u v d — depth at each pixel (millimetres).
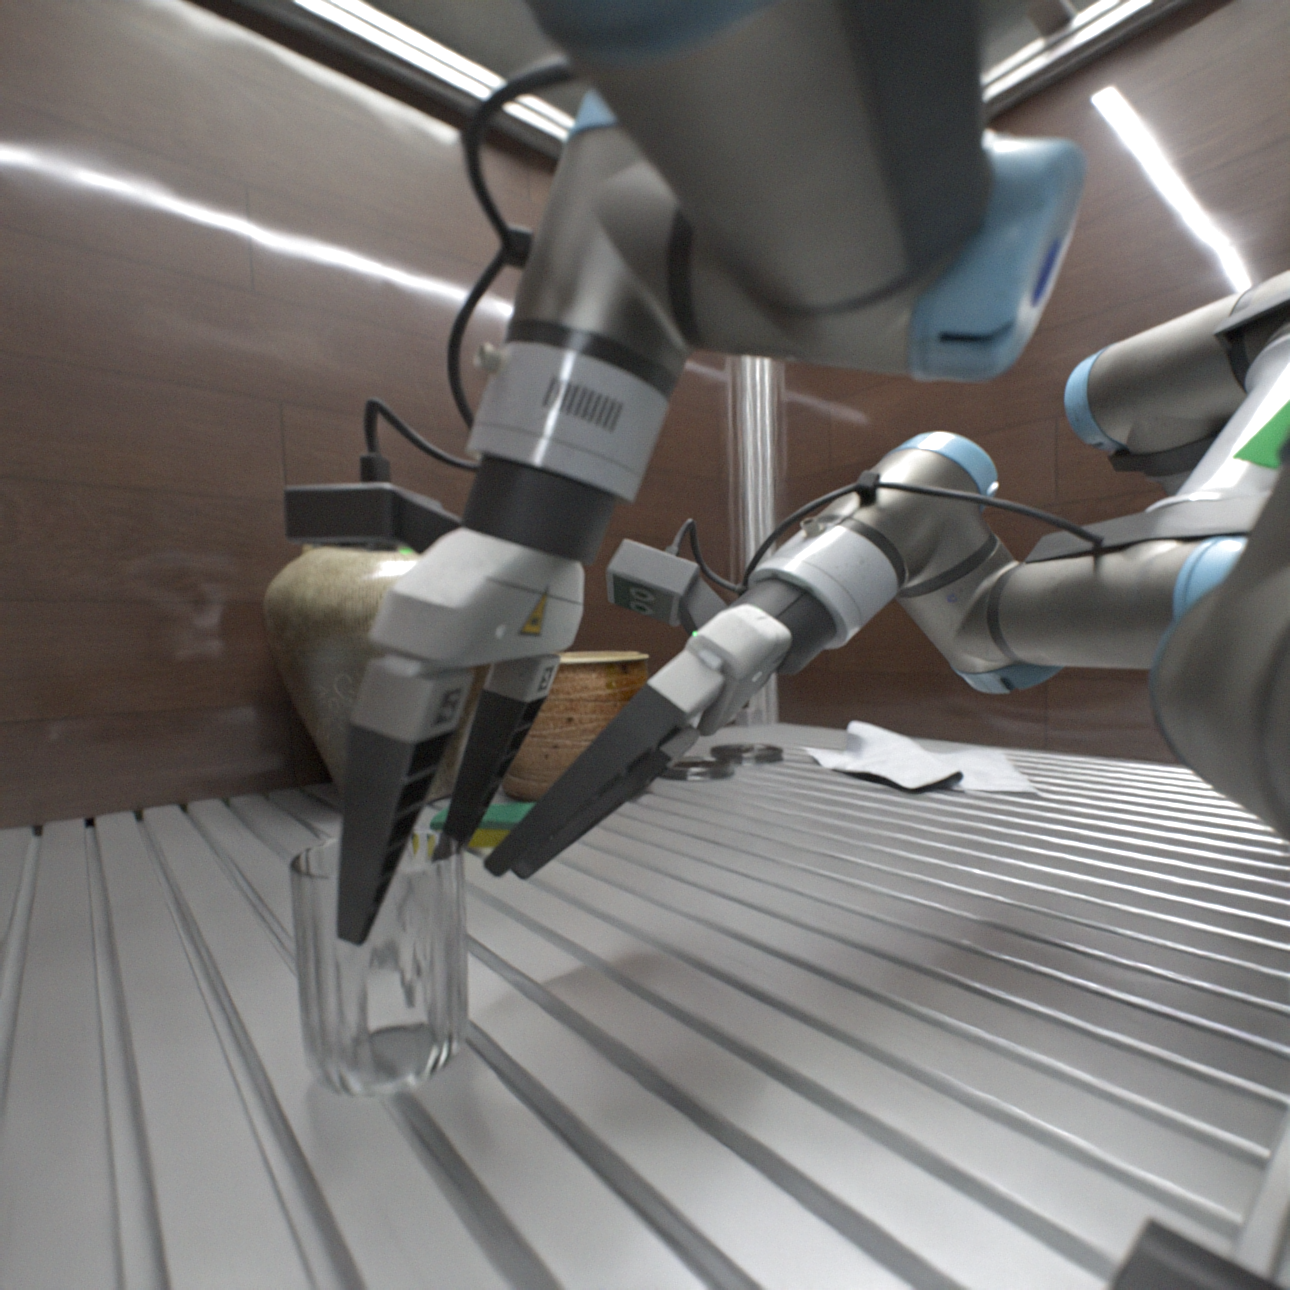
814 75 102
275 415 803
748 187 125
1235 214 778
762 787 776
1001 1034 293
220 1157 232
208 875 519
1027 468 961
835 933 397
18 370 663
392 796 213
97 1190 219
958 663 399
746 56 96
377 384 875
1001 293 167
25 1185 222
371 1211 209
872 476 343
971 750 931
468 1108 254
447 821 311
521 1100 258
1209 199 794
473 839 572
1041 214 158
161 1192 218
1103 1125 238
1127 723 888
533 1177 221
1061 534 347
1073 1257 196
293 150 807
